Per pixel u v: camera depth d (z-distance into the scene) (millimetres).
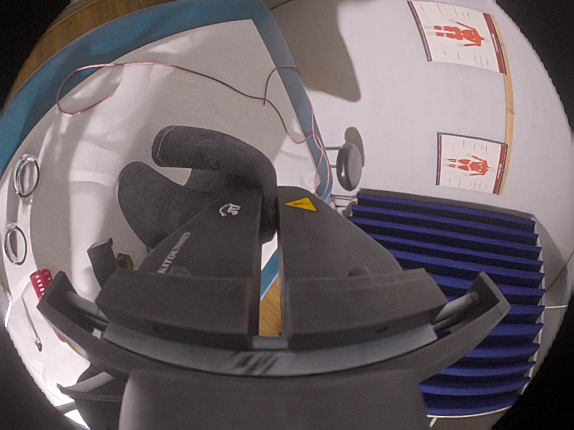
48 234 121
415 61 790
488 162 833
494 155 766
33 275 87
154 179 143
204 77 276
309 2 797
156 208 126
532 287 429
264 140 411
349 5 708
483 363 423
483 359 419
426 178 1320
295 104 478
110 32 116
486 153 811
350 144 1220
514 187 755
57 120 108
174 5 175
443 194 1298
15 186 57
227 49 293
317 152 584
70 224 153
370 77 1056
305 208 83
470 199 1139
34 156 82
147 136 230
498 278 682
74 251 158
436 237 1143
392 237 1248
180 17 197
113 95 170
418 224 1313
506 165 733
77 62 97
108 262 126
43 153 101
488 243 850
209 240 61
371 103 1194
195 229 66
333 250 59
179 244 58
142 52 178
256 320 50
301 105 498
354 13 744
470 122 805
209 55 270
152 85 212
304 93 502
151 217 130
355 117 1346
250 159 94
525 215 741
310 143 550
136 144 219
